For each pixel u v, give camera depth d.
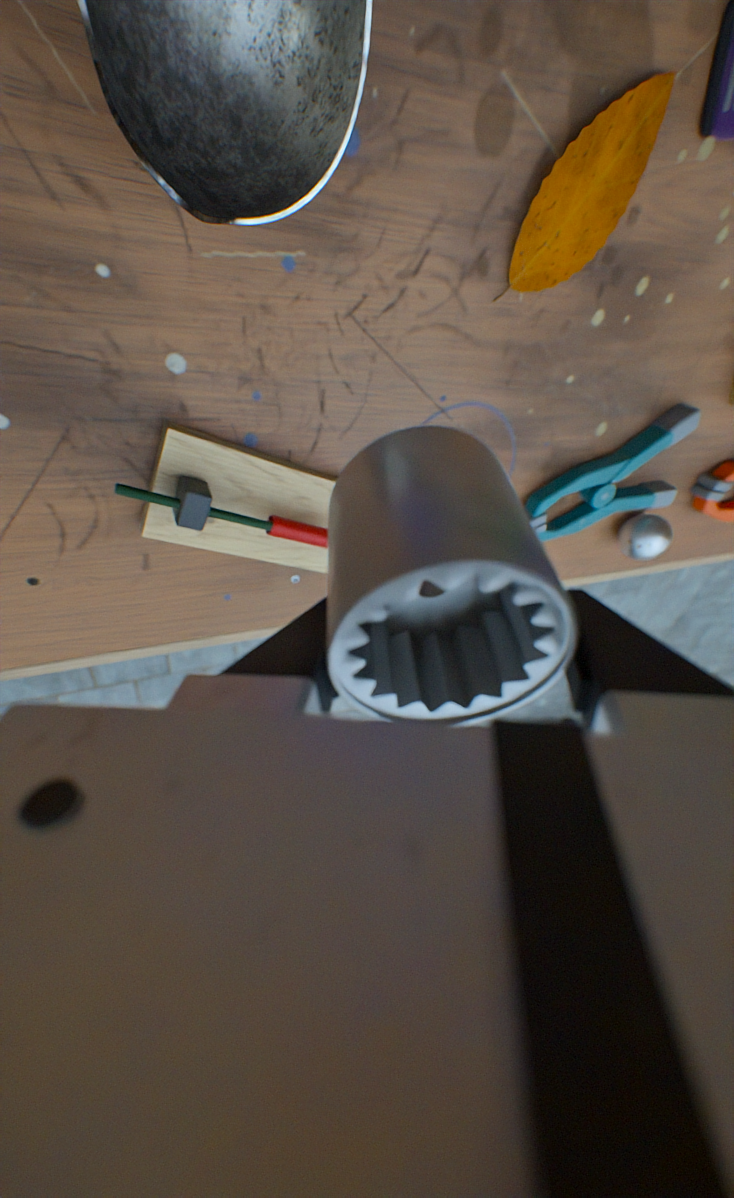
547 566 0.085
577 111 0.274
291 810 0.058
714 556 0.593
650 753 0.059
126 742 0.069
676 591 2.403
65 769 0.067
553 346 0.347
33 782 0.066
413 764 0.061
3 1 0.196
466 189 0.274
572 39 0.257
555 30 0.253
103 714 0.074
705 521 0.540
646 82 0.274
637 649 0.091
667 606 2.463
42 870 0.057
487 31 0.244
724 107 0.283
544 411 0.377
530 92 0.262
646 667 0.087
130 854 0.057
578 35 0.257
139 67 0.202
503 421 0.369
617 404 0.399
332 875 0.052
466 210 0.279
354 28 0.203
